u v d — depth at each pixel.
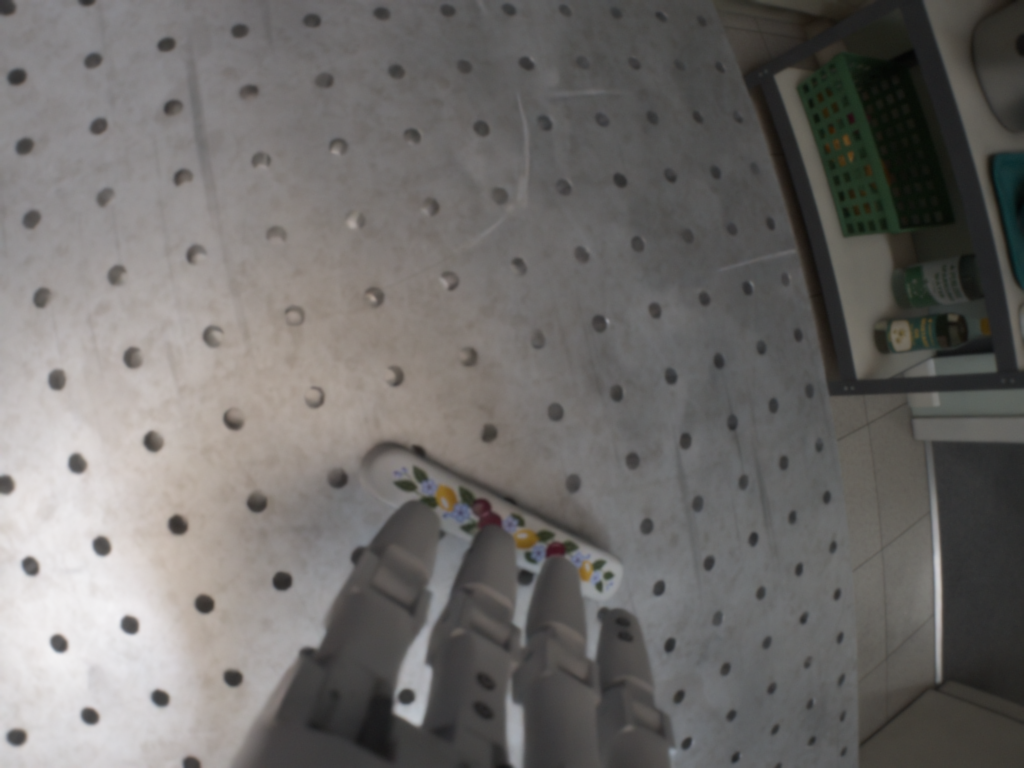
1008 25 0.790
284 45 0.185
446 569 0.201
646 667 0.137
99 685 0.158
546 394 0.215
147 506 0.168
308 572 0.185
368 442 0.193
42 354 0.157
